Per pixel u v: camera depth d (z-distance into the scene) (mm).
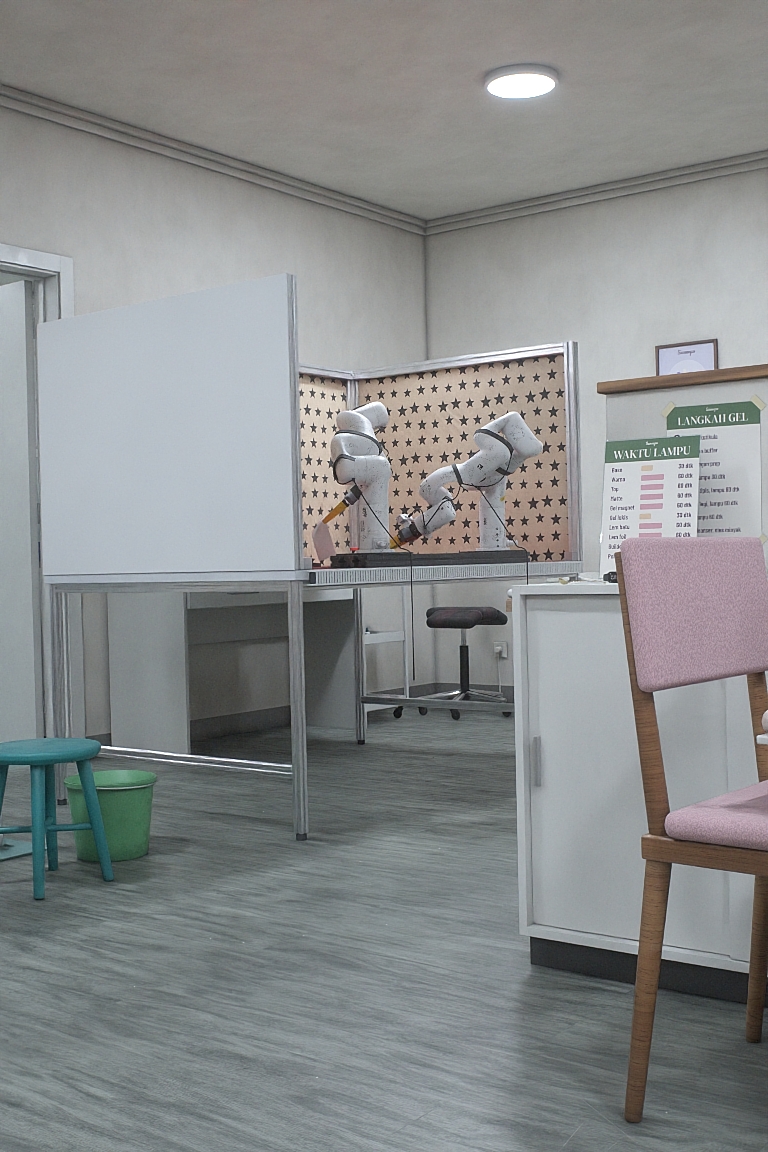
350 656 6379
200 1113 1943
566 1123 1877
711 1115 1887
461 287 7452
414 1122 1895
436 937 2832
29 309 5548
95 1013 2393
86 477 4362
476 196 7033
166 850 3764
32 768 3271
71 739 3489
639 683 1844
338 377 5745
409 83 5322
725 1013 2309
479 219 7344
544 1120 1889
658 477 2766
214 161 6200
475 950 2730
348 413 4403
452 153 6269
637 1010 1863
